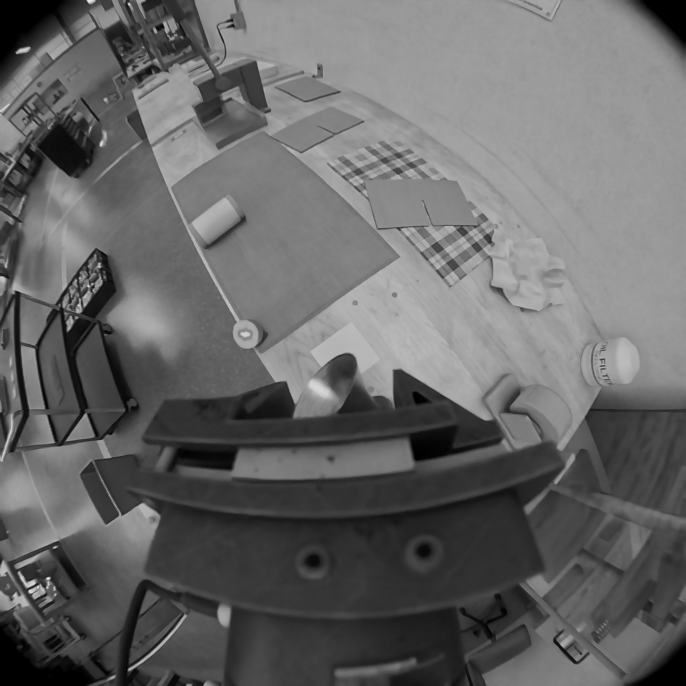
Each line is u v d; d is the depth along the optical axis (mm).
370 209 498
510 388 412
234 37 644
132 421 1240
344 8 291
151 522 1082
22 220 1686
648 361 335
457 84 357
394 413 54
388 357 443
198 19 544
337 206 496
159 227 1494
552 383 439
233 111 545
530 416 328
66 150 1235
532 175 404
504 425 400
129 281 1412
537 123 293
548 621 403
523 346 452
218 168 522
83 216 1562
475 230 496
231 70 379
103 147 1832
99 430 1072
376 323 453
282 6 347
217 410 60
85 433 1193
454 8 167
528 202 468
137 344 1331
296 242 478
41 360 795
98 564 941
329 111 570
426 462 50
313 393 118
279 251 473
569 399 432
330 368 117
